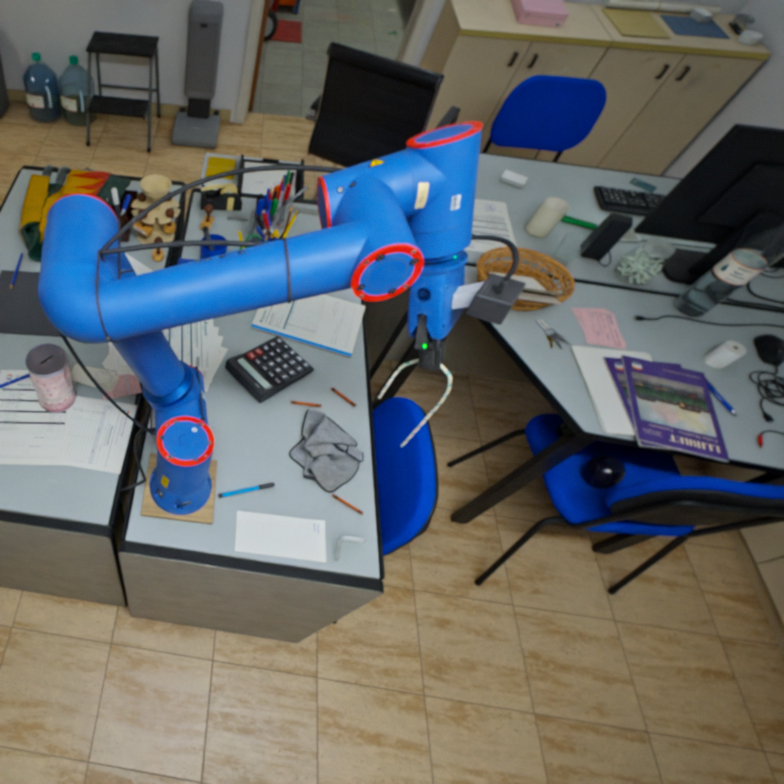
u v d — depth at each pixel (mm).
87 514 1122
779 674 1660
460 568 1830
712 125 2591
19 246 1576
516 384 2263
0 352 1357
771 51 2350
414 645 1693
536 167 1833
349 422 1256
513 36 2415
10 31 3102
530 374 1354
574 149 2796
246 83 3138
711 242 1470
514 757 1532
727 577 1824
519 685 1634
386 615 1742
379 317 2076
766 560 1748
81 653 1667
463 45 2476
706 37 2404
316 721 1575
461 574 1818
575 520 1468
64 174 1771
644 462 1551
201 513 1115
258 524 1115
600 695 1622
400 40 4009
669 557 1860
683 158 2731
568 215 1692
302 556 1079
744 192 1330
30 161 3095
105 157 3128
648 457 1559
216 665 1653
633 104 2577
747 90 2436
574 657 1679
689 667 1668
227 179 1975
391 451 1274
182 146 3202
